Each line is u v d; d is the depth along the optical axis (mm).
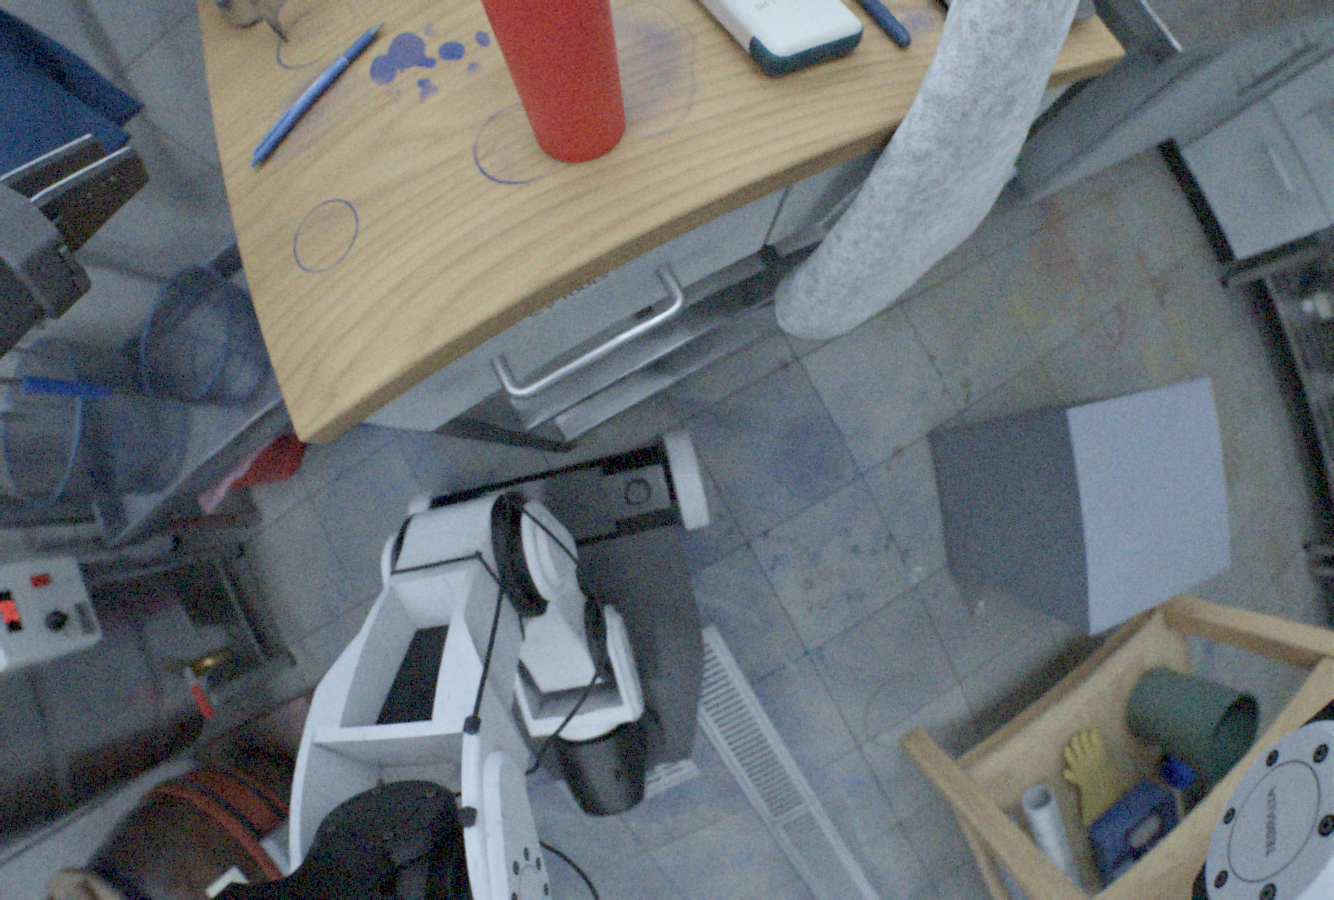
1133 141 851
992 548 930
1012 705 1121
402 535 505
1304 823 71
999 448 862
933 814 1109
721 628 1120
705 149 277
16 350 471
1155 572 653
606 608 828
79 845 579
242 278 750
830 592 1126
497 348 350
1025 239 1163
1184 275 1172
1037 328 1154
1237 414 1159
